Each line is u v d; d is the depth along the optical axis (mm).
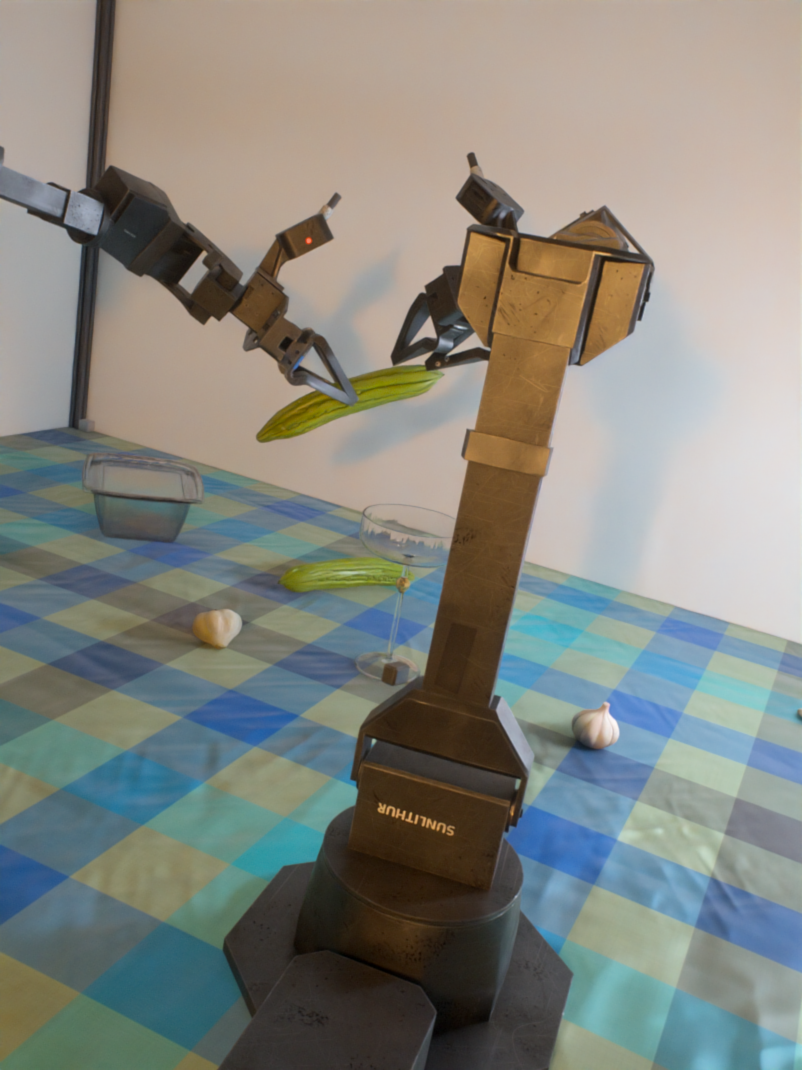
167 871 722
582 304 538
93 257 1720
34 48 1533
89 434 1785
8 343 1635
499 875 641
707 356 1378
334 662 1088
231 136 1590
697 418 1399
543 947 701
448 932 593
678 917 777
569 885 789
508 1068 598
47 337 1705
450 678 603
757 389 1362
